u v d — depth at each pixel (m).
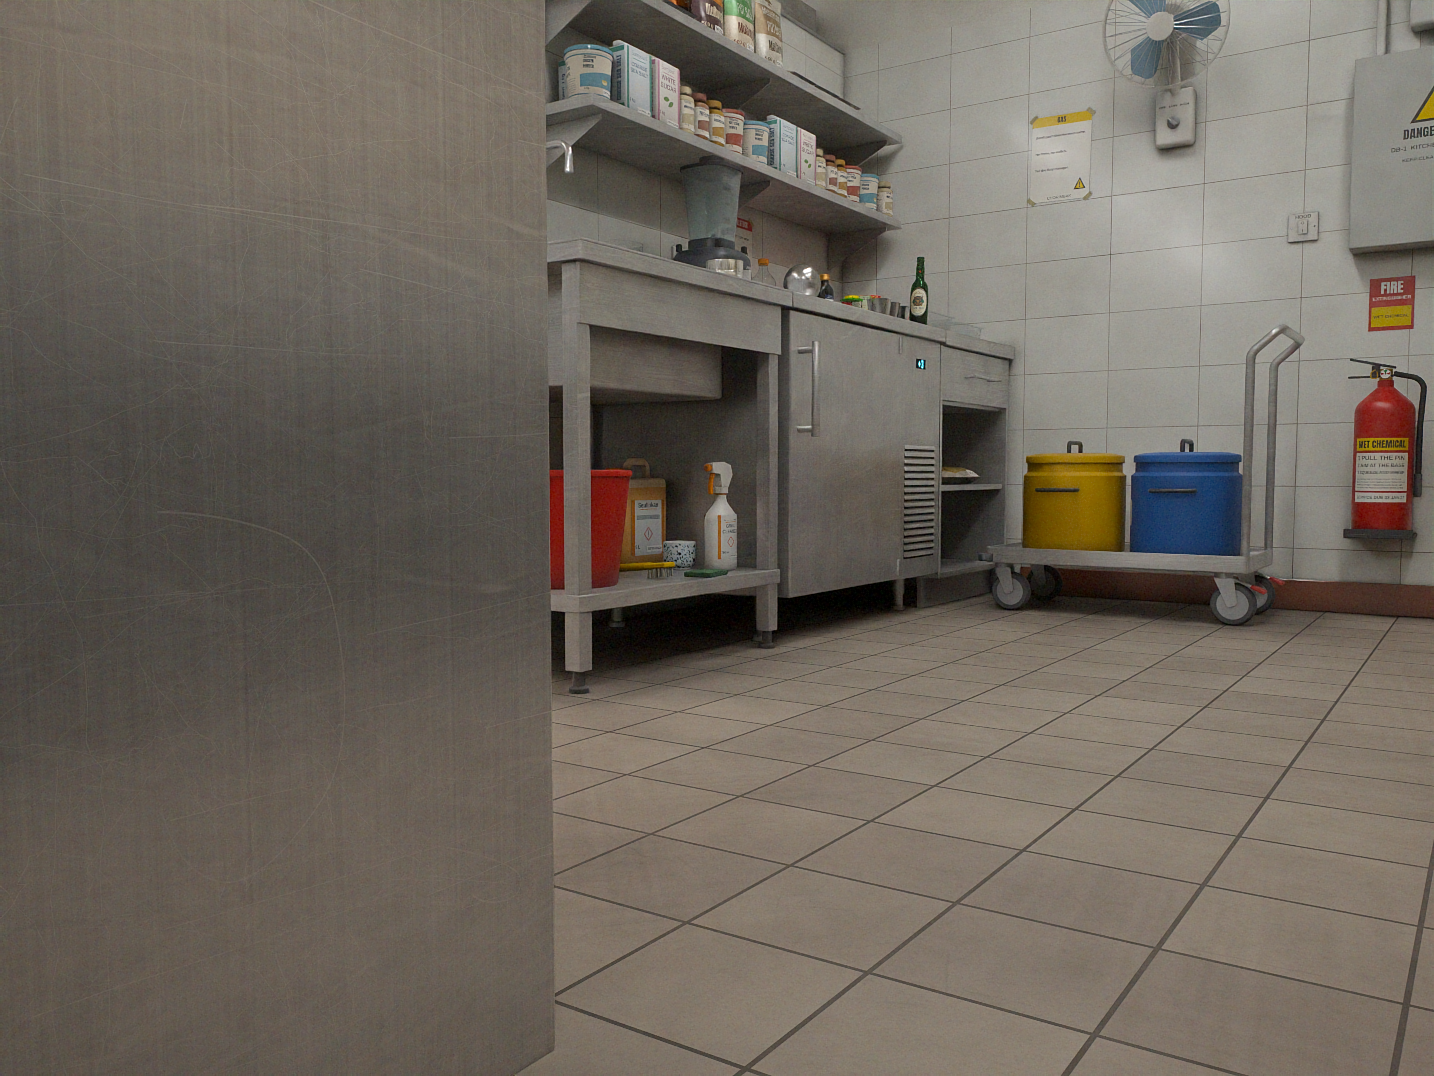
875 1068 0.856
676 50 3.376
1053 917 1.146
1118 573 4.000
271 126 0.502
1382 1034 0.907
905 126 4.376
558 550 2.388
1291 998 0.969
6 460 0.418
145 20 0.455
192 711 0.481
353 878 0.553
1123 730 1.975
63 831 0.440
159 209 0.462
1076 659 2.723
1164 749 1.839
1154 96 3.860
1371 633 3.158
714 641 3.017
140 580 0.461
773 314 2.830
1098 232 3.989
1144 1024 0.924
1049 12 4.044
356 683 0.550
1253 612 3.282
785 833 1.413
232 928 0.500
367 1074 0.564
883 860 1.314
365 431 0.549
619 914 1.154
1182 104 3.765
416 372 0.574
